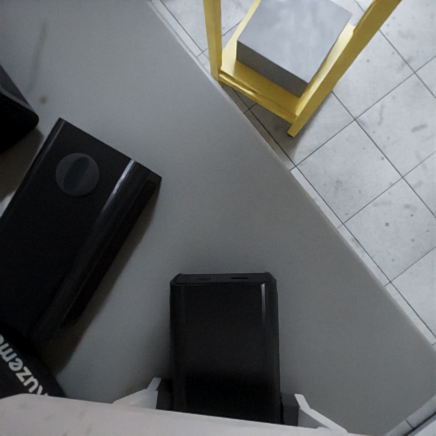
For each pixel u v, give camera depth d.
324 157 1.055
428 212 1.046
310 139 1.056
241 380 0.132
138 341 0.165
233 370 0.132
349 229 1.053
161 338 0.164
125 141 0.165
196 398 0.132
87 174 0.131
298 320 0.163
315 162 1.056
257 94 0.926
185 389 0.132
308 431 0.108
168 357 0.164
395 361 0.161
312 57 0.807
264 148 0.163
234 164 0.164
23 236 0.134
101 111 0.165
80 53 0.166
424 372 0.161
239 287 0.132
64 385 0.166
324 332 0.162
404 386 0.161
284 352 0.163
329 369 0.162
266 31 0.811
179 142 0.164
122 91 0.165
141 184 0.139
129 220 0.148
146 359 0.165
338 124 1.054
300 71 0.808
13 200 0.135
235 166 0.163
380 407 0.161
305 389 0.162
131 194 0.137
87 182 0.131
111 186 0.133
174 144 0.164
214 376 0.132
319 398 0.162
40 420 0.098
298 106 0.909
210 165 0.164
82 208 0.133
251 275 0.154
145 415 0.107
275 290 0.136
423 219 1.046
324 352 0.162
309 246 0.162
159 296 0.165
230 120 0.164
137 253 0.165
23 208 0.134
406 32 1.048
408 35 1.048
